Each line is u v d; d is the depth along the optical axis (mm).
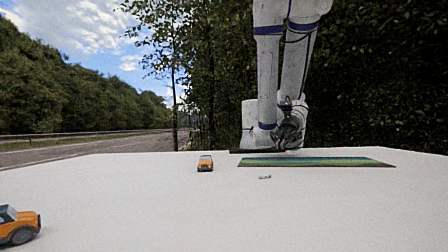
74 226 344
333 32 2963
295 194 461
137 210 401
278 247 263
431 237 280
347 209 372
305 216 349
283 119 856
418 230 297
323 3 701
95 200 467
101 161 1063
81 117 37156
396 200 408
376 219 331
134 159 1094
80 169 859
